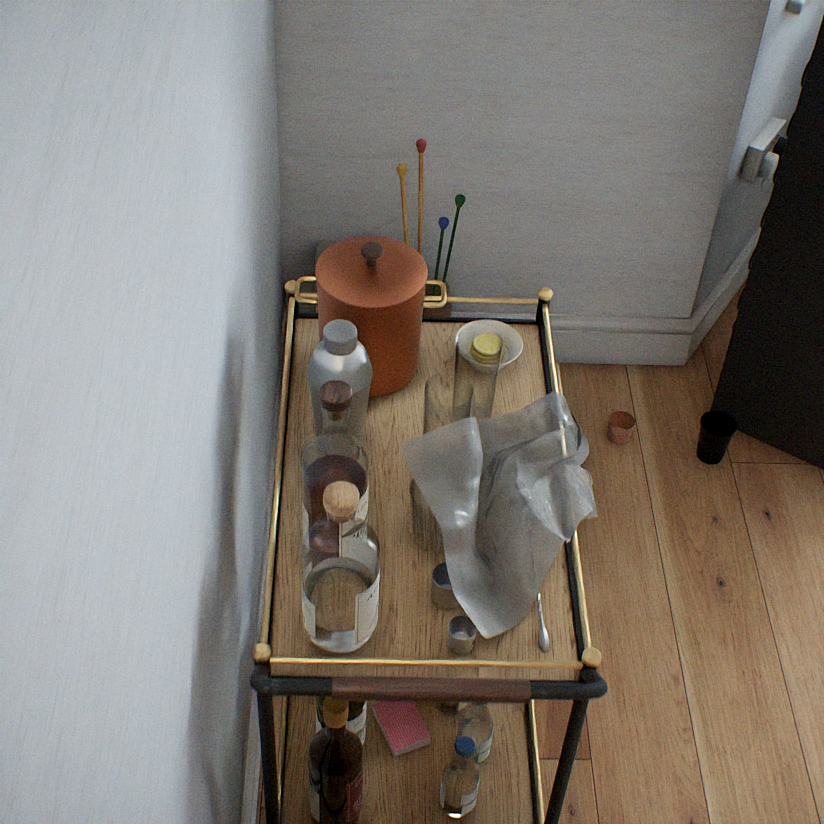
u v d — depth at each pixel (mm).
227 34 1679
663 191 2776
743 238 3195
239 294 1921
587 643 1559
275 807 1761
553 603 1656
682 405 3017
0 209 655
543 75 2576
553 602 1657
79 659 867
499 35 2514
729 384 2896
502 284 2951
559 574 1689
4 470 674
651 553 2701
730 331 3209
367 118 2641
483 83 2587
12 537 692
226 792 1898
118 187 966
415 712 2054
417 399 1905
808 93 2385
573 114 2640
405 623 1624
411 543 1714
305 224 2826
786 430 2880
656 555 2698
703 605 2613
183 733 1404
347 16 2482
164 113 1175
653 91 2604
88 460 881
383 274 1804
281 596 1644
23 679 722
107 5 910
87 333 869
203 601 1559
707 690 2471
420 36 2513
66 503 818
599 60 2554
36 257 729
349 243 1856
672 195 2783
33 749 748
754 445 2936
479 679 1439
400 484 1786
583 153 2706
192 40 1350
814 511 2804
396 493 1775
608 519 2761
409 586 1664
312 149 2691
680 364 3108
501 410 1897
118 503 995
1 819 683
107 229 928
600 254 2894
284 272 2919
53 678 794
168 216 1213
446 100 2613
